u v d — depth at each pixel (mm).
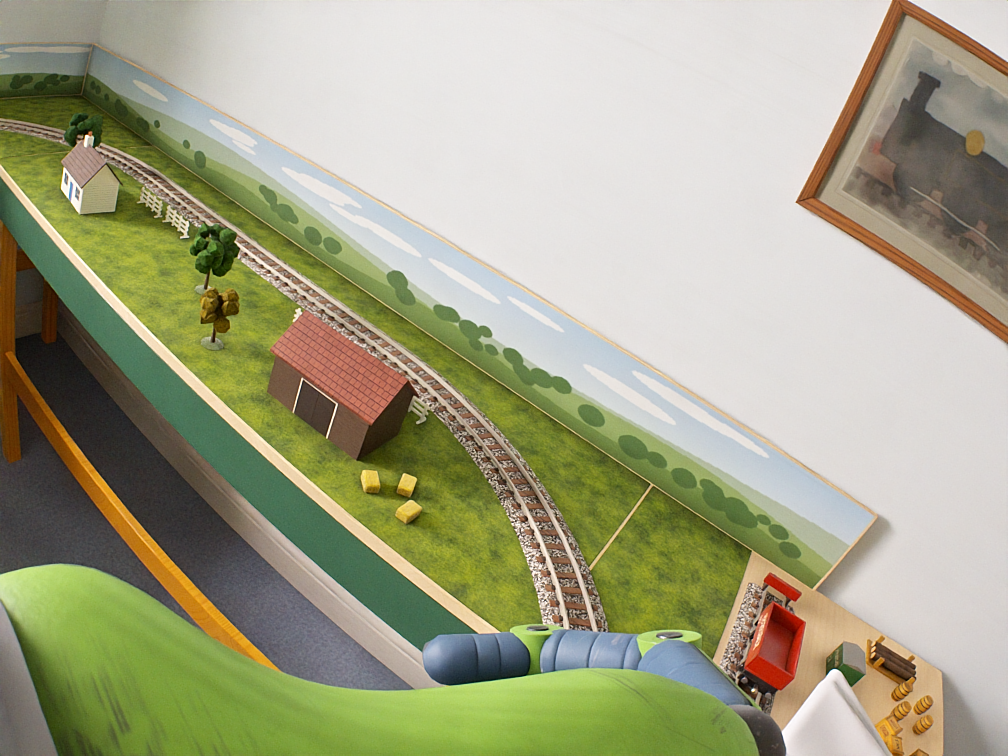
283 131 1238
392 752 54
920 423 809
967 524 796
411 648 1418
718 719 77
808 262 843
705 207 895
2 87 1316
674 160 899
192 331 872
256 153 1248
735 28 804
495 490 848
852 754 525
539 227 1027
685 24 836
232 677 52
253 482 782
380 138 1129
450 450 886
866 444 856
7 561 1201
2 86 1314
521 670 157
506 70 985
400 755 54
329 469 758
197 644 54
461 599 667
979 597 800
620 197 952
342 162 1183
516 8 948
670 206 919
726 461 939
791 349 883
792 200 832
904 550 855
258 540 1590
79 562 1316
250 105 1268
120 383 1776
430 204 1113
